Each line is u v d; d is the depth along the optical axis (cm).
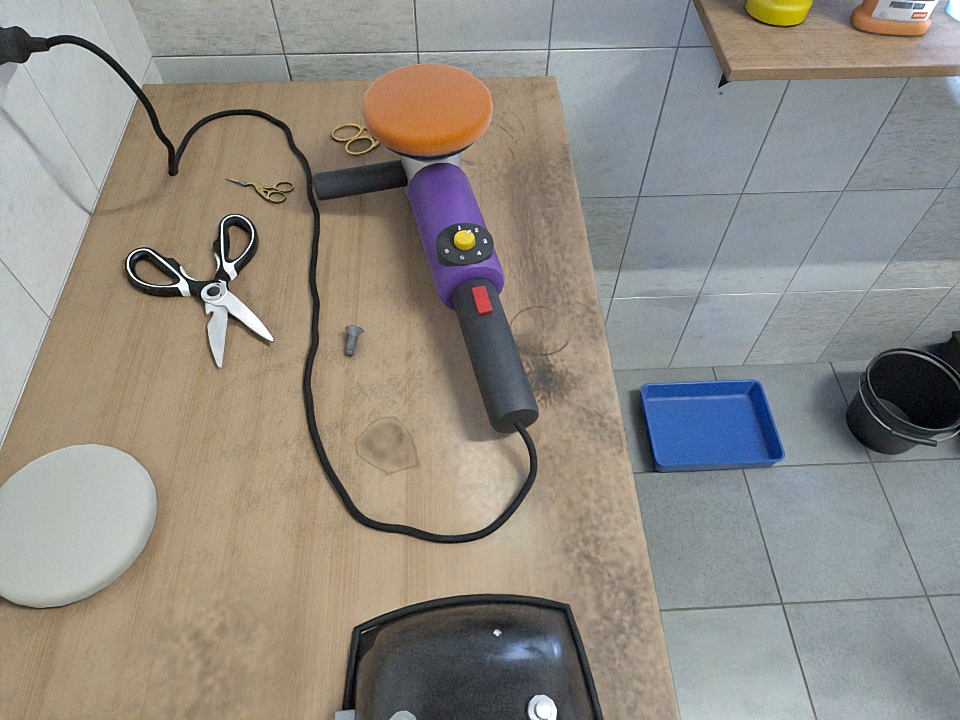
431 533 59.5
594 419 66.9
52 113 75.2
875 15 87.0
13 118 68.2
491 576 58.0
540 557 59.0
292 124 92.4
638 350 171.7
